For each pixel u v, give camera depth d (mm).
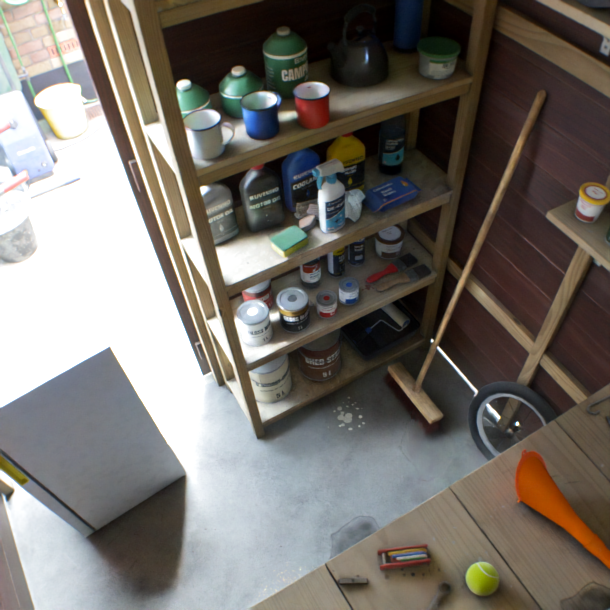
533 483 1124
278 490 2120
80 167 3277
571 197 1400
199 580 1934
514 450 1267
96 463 1740
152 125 1294
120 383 1558
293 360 2329
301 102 1214
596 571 1113
